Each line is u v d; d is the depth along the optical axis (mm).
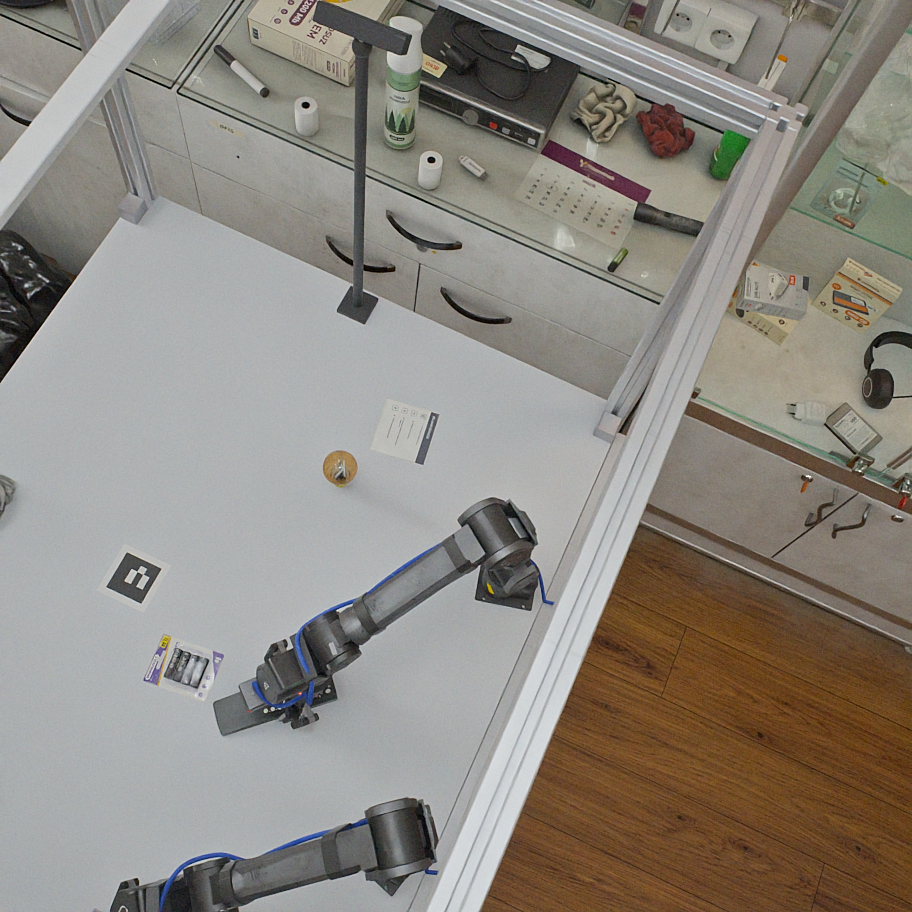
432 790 1659
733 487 2264
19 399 1840
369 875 1470
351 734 1679
